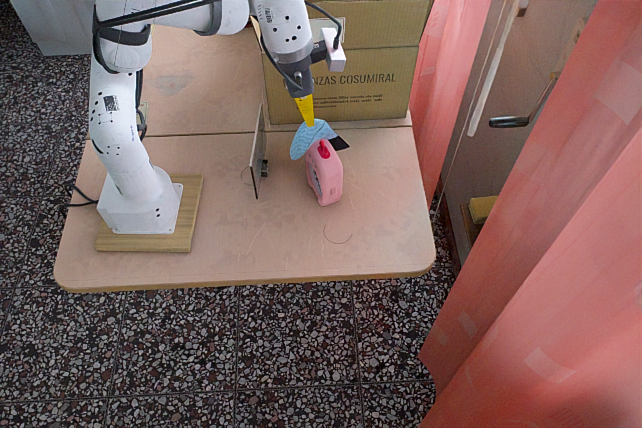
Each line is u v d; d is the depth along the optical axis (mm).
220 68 1407
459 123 1782
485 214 1289
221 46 1457
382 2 1003
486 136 1522
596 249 551
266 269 1076
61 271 1073
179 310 1822
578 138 727
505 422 970
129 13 714
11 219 2029
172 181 1179
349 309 1824
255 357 1730
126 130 914
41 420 1621
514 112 1312
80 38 2482
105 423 1616
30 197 2087
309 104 942
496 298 1101
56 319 1803
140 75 901
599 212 548
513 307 789
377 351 1741
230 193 1180
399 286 1872
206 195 1177
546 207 847
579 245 586
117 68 784
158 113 1316
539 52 1160
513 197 897
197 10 734
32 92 2413
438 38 1405
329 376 1696
